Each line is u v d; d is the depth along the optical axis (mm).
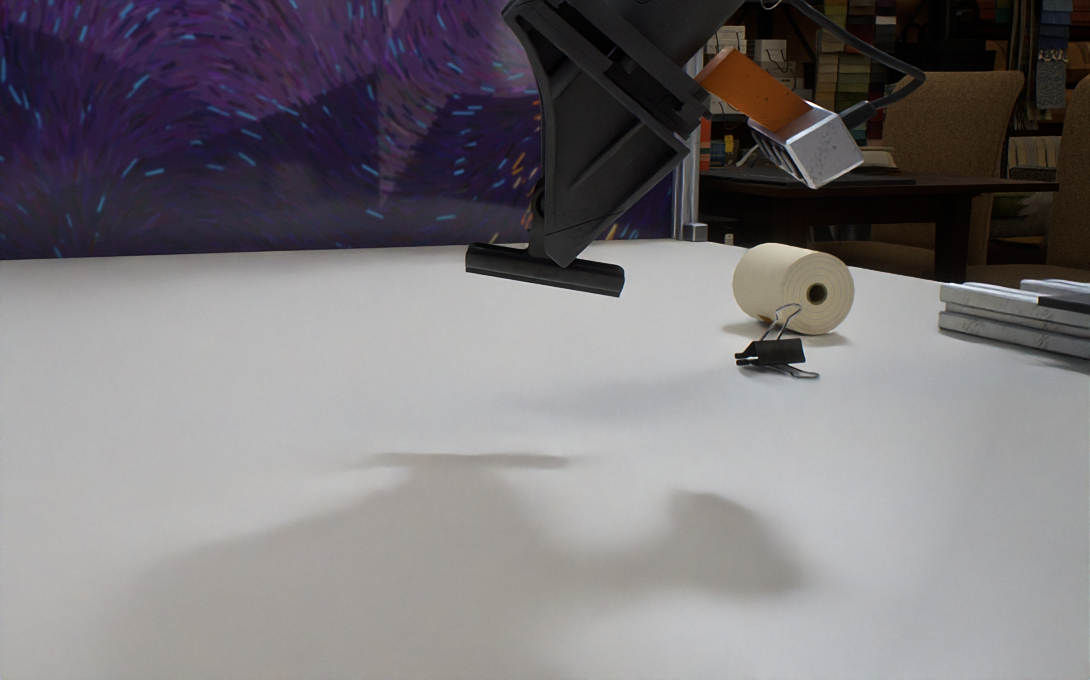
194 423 674
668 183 1498
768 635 416
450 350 862
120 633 416
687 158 1479
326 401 722
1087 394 746
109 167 1315
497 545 497
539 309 1021
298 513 533
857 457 617
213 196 1348
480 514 533
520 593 450
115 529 513
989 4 6422
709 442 642
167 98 1325
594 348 871
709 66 655
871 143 5810
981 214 4550
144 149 1323
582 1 620
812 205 3791
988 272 4062
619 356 845
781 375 792
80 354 844
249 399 725
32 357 834
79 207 1310
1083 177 4214
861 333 928
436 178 1416
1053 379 784
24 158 1290
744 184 3822
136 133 1319
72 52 1294
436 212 1420
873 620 428
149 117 1322
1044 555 489
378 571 470
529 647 407
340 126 1380
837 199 3813
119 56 1308
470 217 1432
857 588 456
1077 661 398
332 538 504
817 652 404
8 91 1280
